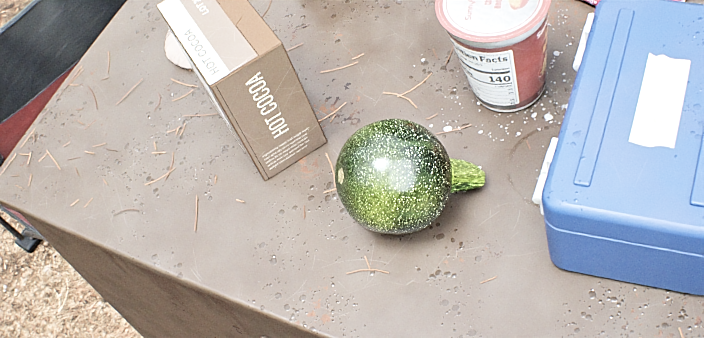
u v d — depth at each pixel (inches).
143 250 30.49
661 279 24.19
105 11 49.92
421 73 32.01
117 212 31.70
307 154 31.14
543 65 28.82
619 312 24.76
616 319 24.66
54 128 35.35
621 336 24.31
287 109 29.20
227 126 32.89
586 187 23.39
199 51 27.97
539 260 26.45
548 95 29.99
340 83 32.71
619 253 23.89
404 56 32.70
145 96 35.01
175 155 32.72
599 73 25.50
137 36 37.34
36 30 46.84
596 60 25.81
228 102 27.70
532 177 28.24
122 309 41.59
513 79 28.26
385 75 32.39
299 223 29.51
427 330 26.05
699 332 23.70
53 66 48.95
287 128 29.76
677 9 26.16
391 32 33.59
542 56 28.31
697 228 21.80
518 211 27.64
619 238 23.25
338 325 26.90
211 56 27.68
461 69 31.64
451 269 27.05
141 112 34.53
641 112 24.30
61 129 35.20
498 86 28.62
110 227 31.48
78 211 32.34
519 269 26.45
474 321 25.83
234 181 31.27
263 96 28.29
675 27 25.77
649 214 22.40
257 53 27.25
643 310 24.59
